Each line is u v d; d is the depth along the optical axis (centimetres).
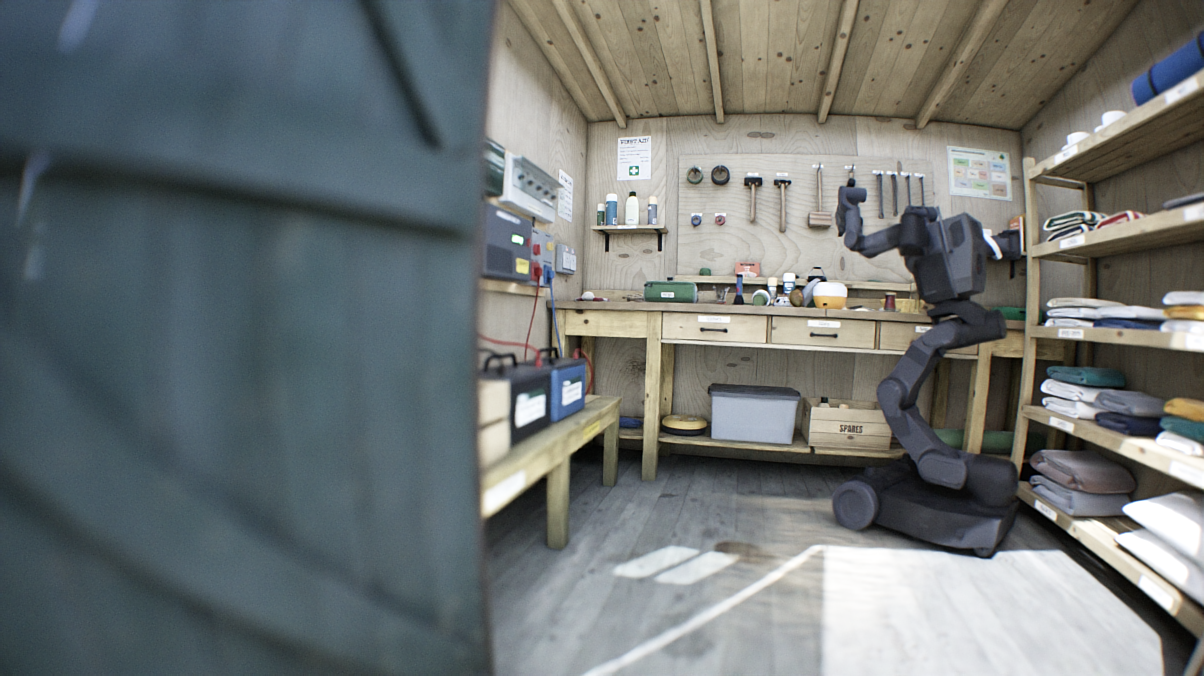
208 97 31.3
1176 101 65.0
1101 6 99.6
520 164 189.7
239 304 39.3
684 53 209.9
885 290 243.9
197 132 31.2
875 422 216.7
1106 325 121.7
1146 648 68.6
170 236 32.2
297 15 38.9
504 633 113.7
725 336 223.3
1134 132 96.2
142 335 30.7
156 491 30.6
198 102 30.6
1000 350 185.1
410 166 55.2
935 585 128.1
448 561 69.7
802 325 212.5
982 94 190.8
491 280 185.6
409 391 61.4
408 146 54.5
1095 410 135.2
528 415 147.3
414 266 60.6
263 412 42.4
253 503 41.2
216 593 35.0
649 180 280.4
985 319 147.1
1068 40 128.4
